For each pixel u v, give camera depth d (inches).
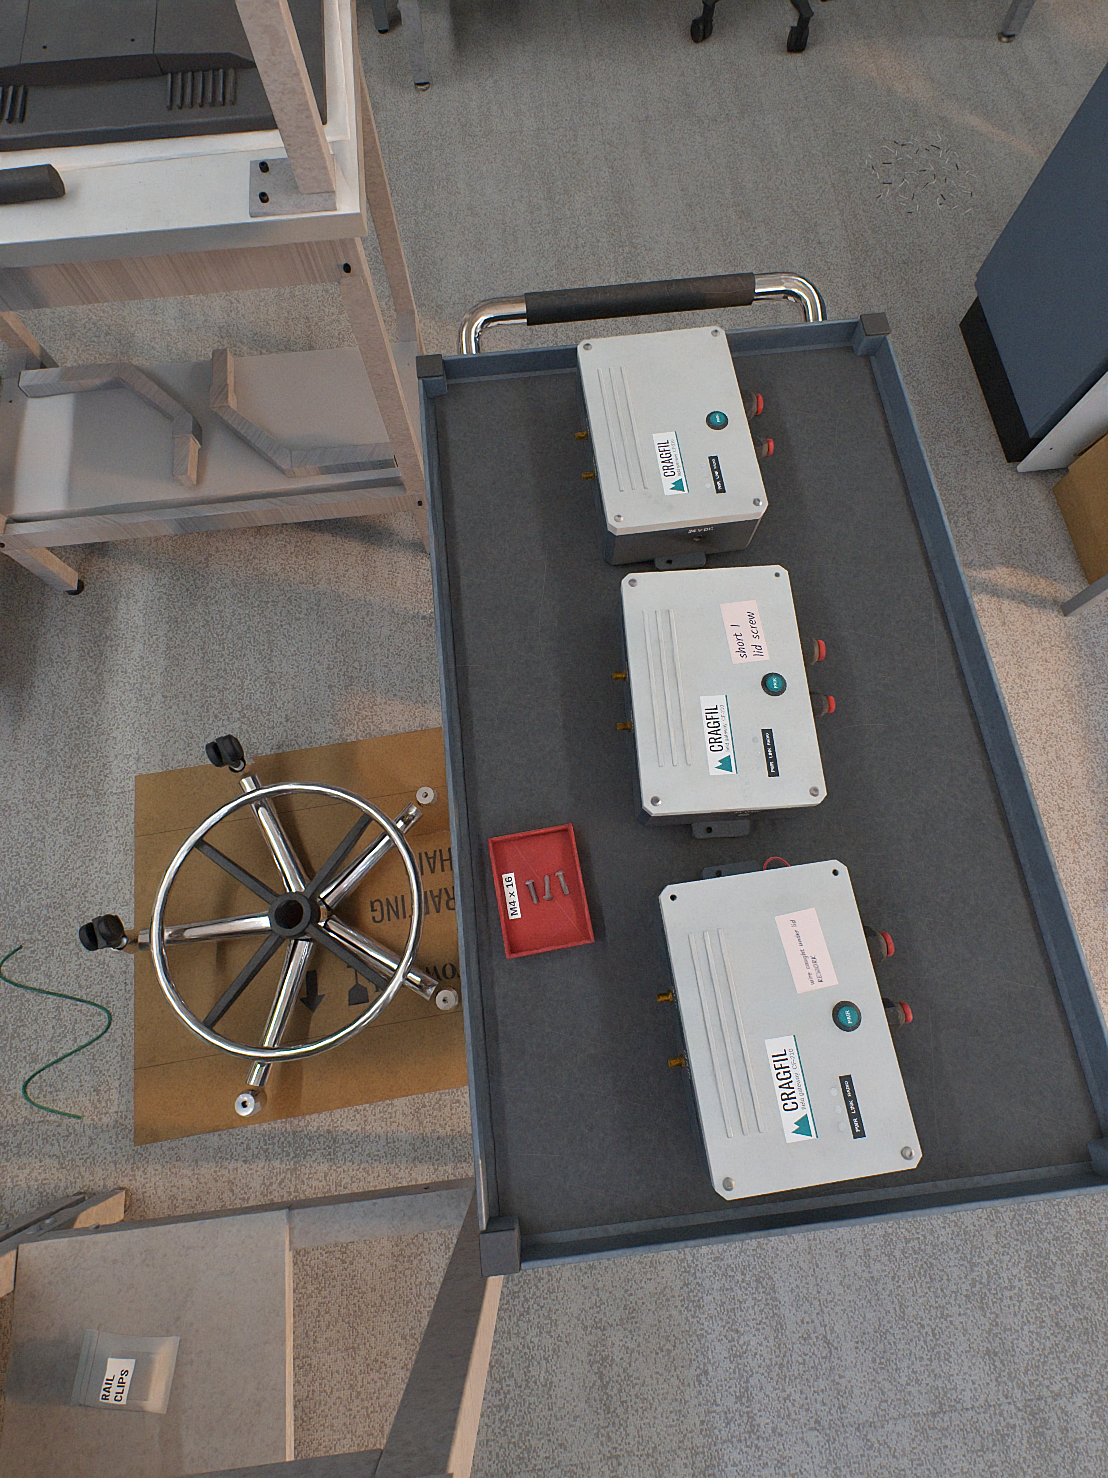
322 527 64.72
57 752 58.65
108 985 53.40
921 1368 46.46
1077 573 63.17
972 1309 47.38
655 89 81.11
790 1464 45.03
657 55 82.75
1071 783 57.68
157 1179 49.70
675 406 23.34
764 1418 45.71
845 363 26.96
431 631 61.71
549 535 24.84
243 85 32.42
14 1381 37.08
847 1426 45.58
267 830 53.94
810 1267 48.09
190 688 60.24
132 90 32.35
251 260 35.47
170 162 32.33
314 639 61.52
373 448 54.44
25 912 54.95
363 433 56.29
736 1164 17.00
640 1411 45.84
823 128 79.24
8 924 54.70
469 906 21.29
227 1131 50.55
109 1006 52.97
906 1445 45.30
